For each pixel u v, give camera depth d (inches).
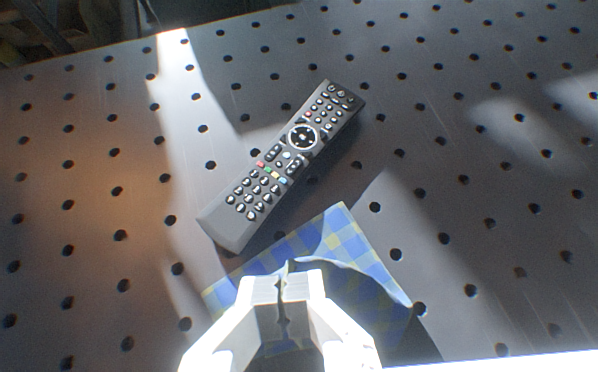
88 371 9.14
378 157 11.95
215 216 10.17
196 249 10.60
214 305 9.79
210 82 13.74
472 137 12.24
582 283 9.87
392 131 12.44
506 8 15.33
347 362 2.75
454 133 12.34
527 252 10.31
